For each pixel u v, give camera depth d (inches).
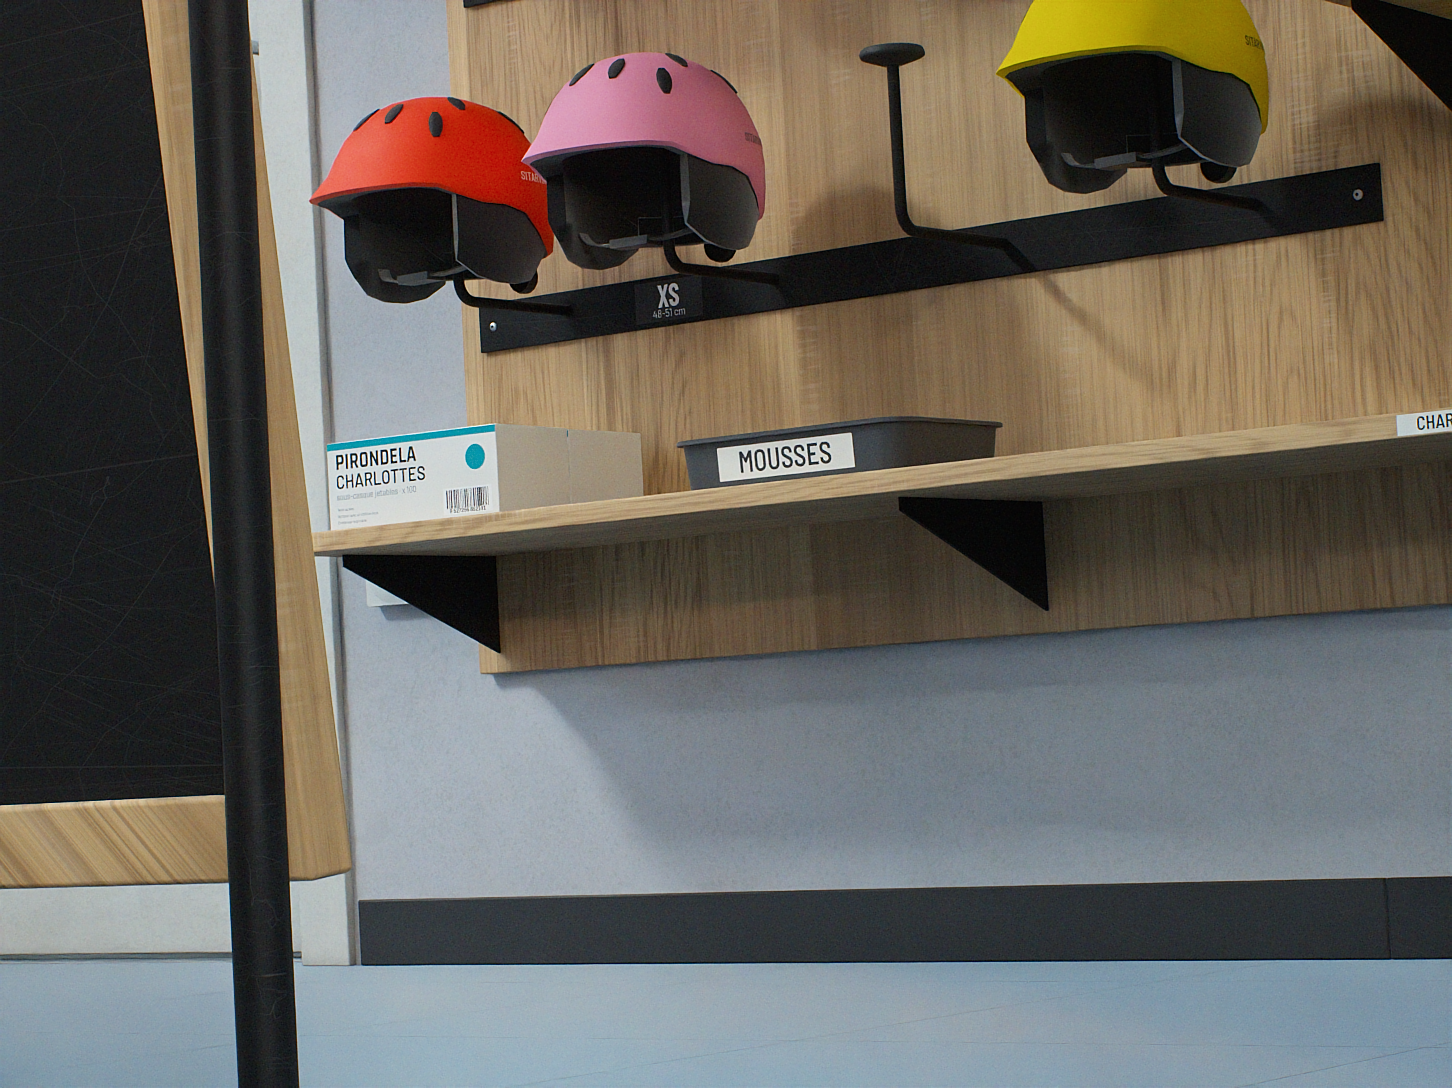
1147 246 126.81
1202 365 125.65
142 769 55.11
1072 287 129.00
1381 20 113.60
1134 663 128.07
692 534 138.38
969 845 132.38
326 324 153.07
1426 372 120.30
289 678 52.92
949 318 132.30
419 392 149.69
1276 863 124.44
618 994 124.91
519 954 145.54
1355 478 121.91
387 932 150.09
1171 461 113.63
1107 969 124.18
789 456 125.71
